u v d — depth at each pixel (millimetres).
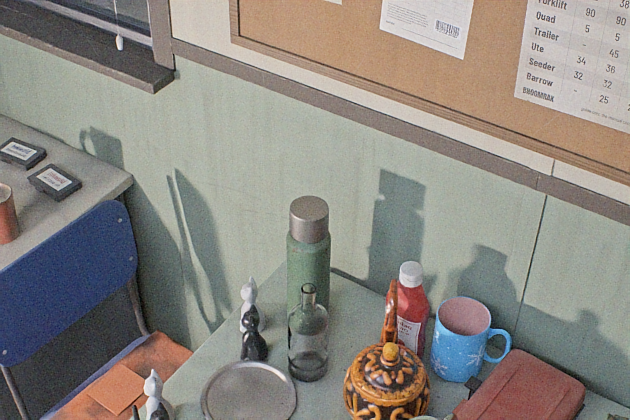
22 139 2105
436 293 1669
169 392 1542
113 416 1830
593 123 1271
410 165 1530
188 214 1975
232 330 1655
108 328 2183
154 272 2191
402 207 1596
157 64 1745
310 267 1541
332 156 1623
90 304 1839
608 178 1301
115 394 1865
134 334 2298
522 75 1293
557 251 1453
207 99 1728
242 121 1707
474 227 1526
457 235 1558
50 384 2056
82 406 1843
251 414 1501
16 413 1982
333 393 1548
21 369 1942
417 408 1431
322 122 1590
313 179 1686
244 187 1813
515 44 1272
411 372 1426
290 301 1619
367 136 1548
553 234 1438
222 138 1767
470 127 1392
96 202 1933
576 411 1440
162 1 1638
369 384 1421
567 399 1438
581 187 1355
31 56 1981
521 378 1470
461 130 1427
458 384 1567
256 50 1557
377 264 1717
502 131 1362
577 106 1270
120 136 1957
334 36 1451
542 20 1226
